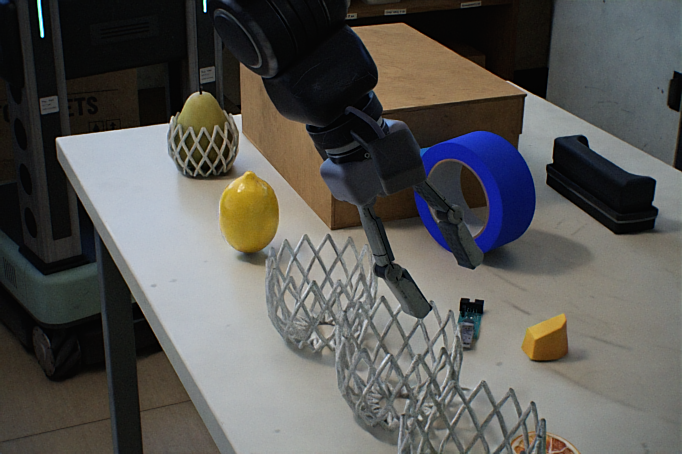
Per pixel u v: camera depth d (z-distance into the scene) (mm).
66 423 2233
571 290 1017
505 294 1009
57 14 2089
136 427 1500
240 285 1021
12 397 2317
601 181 1145
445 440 760
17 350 2489
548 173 1239
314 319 960
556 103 3345
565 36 3248
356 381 793
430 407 842
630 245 1105
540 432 701
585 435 811
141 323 2399
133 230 1128
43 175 2187
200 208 1180
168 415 2262
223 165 1256
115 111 3000
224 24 606
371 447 795
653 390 866
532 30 4115
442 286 1022
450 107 1125
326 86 617
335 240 1110
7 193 2638
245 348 919
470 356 910
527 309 983
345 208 1128
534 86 4208
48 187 2199
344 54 622
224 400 849
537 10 4089
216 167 1277
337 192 666
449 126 1134
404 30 1381
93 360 2368
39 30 2076
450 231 702
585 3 3133
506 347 923
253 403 845
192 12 2259
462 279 1035
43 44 2091
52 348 2313
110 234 1124
